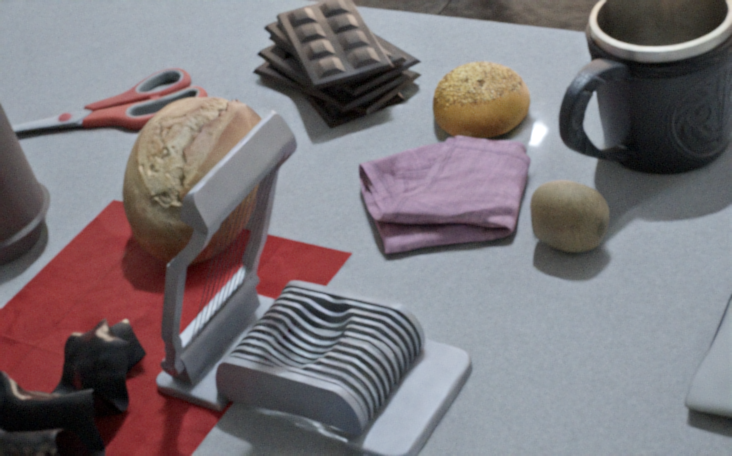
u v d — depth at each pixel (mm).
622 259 801
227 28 1136
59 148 1027
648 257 798
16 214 890
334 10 1032
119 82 1094
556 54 1003
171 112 884
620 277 788
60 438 708
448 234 835
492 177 856
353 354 719
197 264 874
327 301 763
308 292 769
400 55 979
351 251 856
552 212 789
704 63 801
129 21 1181
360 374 710
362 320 738
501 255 825
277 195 922
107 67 1119
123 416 770
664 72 801
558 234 792
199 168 841
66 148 1025
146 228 850
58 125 1042
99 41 1160
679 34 877
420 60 1033
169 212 842
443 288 810
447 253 836
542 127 929
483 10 3101
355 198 902
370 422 718
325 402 708
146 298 855
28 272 902
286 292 779
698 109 823
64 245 920
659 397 706
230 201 665
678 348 732
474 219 829
